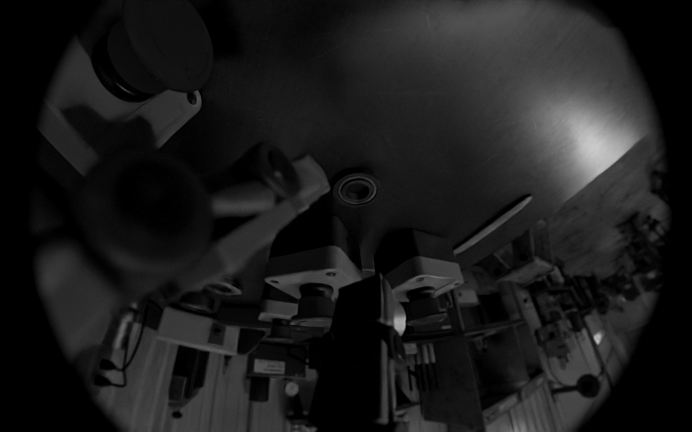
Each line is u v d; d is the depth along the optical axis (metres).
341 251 0.158
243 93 0.099
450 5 0.069
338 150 0.131
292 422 0.949
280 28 0.077
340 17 0.075
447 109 0.110
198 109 0.093
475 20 0.073
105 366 0.266
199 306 0.272
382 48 0.086
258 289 0.318
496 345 1.839
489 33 0.076
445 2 0.068
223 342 0.462
